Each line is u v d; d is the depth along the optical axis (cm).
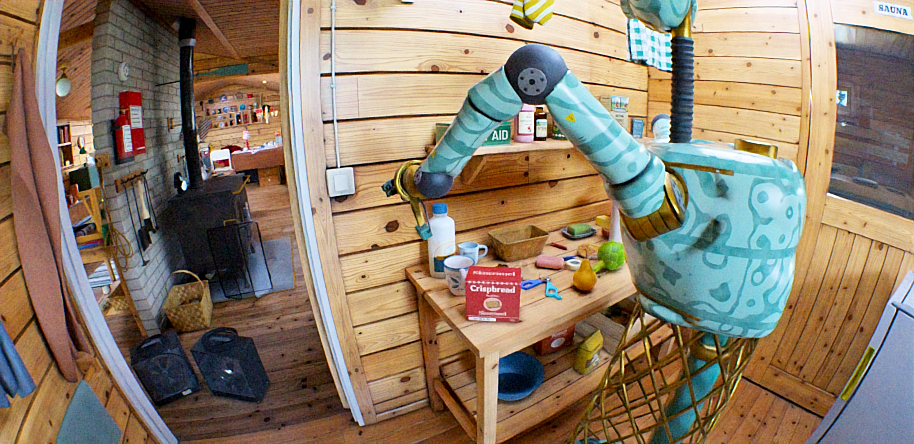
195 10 155.7
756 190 37.1
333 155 94.8
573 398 110.6
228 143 721.2
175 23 171.9
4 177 24.6
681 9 43.2
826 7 69.2
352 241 103.9
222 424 104.9
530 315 87.0
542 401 110.6
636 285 57.7
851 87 163.8
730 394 47.6
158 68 184.6
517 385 119.1
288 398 130.2
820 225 93.3
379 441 114.0
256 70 363.7
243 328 178.0
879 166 150.9
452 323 85.2
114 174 122.5
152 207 168.4
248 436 103.0
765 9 94.7
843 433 43.7
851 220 79.3
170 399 106.0
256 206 453.6
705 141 54.0
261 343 166.9
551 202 143.0
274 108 764.0
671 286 48.8
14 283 25.7
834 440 46.1
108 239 126.0
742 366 44.4
